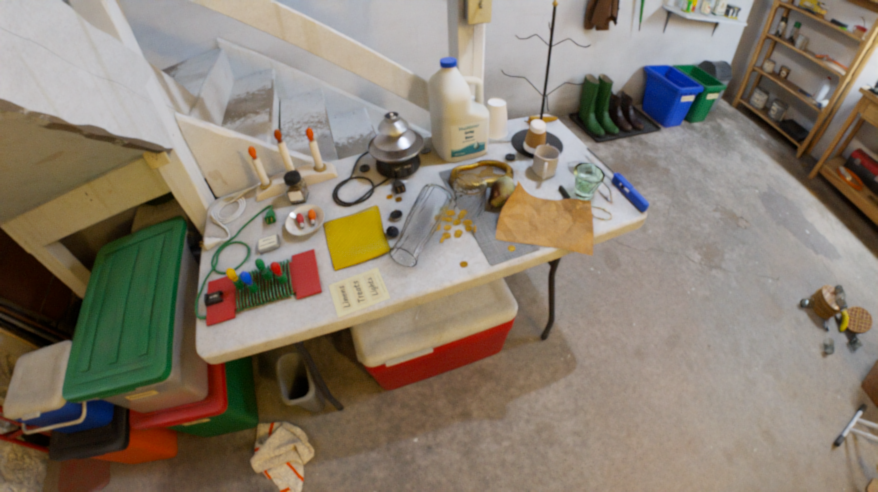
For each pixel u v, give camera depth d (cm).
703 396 125.4
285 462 114.6
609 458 115.2
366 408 133.4
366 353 110.9
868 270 156.0
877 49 155.4
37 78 34.3
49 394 66.7
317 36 84.7
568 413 128.6
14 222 79.6
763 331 140.5
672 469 108.5
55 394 67.1
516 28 197.5
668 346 142.4
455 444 123.7
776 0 200.0
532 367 142.1
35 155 46.8
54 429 75.6
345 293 80.0
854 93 184.8
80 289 111.8
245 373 131.1
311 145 96.6
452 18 94.3
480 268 83.4
